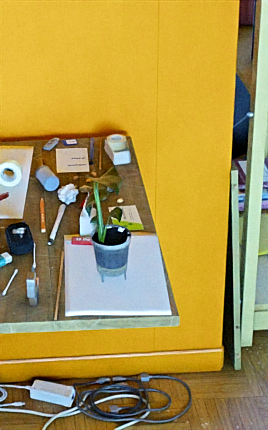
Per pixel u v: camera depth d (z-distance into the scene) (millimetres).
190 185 2287
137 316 1568
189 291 2416
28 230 1772
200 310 2441
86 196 1913
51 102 2189
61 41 2127
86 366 2501
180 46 2137
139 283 1648
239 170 3079
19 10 2095
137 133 2226
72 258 1732
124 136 2116
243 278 2513
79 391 2474
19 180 1980
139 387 2474
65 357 2492
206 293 2419
